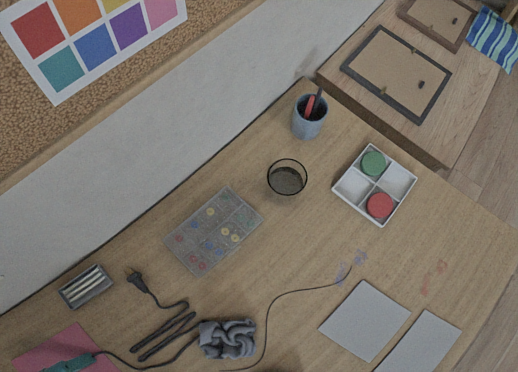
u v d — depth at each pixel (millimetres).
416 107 815
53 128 284
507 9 1821
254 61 585
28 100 246
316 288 500
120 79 328
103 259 506
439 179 650
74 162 355
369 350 400
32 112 255
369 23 1024
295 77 813
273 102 794
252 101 685
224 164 675
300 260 541
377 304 468
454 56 946
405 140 784
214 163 675
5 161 249
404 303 467
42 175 319
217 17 404
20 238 331
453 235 558
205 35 395
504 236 538
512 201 1207
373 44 950
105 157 400
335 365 384
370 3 979
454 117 809
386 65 903
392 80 870
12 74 222
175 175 605
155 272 504
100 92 314
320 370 378
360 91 864
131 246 534
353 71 886
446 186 637
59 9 232
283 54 670
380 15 1048
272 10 533
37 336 351
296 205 620
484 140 1442
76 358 317
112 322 416
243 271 522
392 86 858
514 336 737
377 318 447
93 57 284
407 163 681
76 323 396
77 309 419
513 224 1127
